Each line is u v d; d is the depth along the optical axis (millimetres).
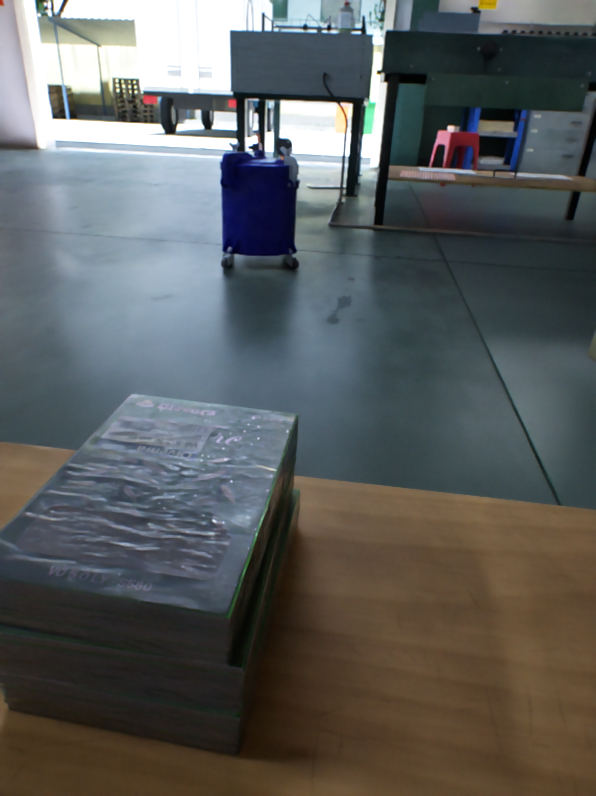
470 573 518
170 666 334
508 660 436
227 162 1943
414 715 393
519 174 3370
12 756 357
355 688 410
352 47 3676
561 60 2483
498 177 3095
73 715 372
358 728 383
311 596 486
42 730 372
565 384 1319
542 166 5681
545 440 1082
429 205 3903
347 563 523
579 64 2481
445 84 2581
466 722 390
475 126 5680
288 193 2047
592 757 372
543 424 1139
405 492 626
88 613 323
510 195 4641
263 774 354
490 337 1582
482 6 5546
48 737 368
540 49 2474
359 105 3870
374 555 534
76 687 357
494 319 1727
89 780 346
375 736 378
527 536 568
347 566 520
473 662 433
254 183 1977
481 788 352
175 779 349
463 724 389
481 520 588
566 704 405
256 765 358
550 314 1797
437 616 472
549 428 1125
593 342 1460
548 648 448
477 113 5623
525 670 429
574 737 384
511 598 493
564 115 5445
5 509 570
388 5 5575
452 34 2492
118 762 356
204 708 346
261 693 403
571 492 933
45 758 357
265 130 4784
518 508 609
